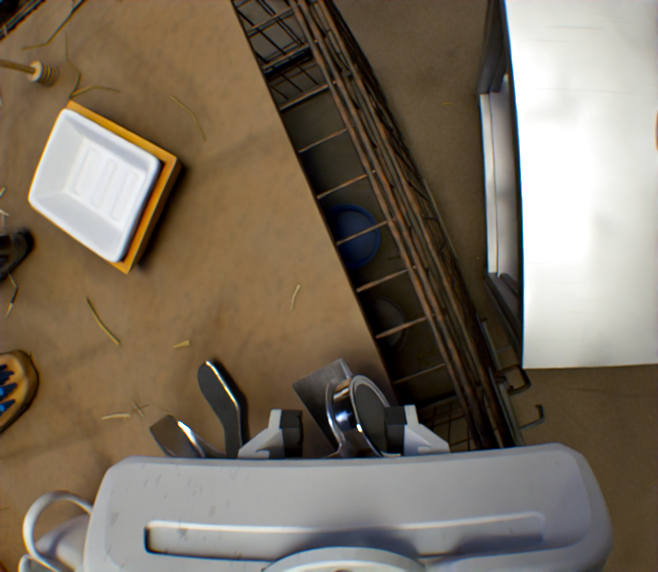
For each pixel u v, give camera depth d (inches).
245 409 16.44
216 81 15.43
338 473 7.77
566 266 17.87
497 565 5.52
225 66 15.31
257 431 16.44
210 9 15.20
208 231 16.02
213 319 16.31
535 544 6.28
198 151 15.80
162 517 6.92
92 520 6.77
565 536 6.09
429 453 8.51
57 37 16.58
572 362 18.17
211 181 15.82
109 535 6.49
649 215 16.95
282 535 6.78
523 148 17.73
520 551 5.98
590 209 17.44
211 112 15.57
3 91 17.41
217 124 15.57
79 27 16.33
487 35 25.39
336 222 46.05
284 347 15.91
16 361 17.55
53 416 18.40
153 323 16.81
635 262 17.26
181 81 15.68
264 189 15.48
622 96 16.64
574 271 17.82
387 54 44.07
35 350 18.22
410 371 46.26
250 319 16.04
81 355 17.68
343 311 15.39
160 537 6.67
